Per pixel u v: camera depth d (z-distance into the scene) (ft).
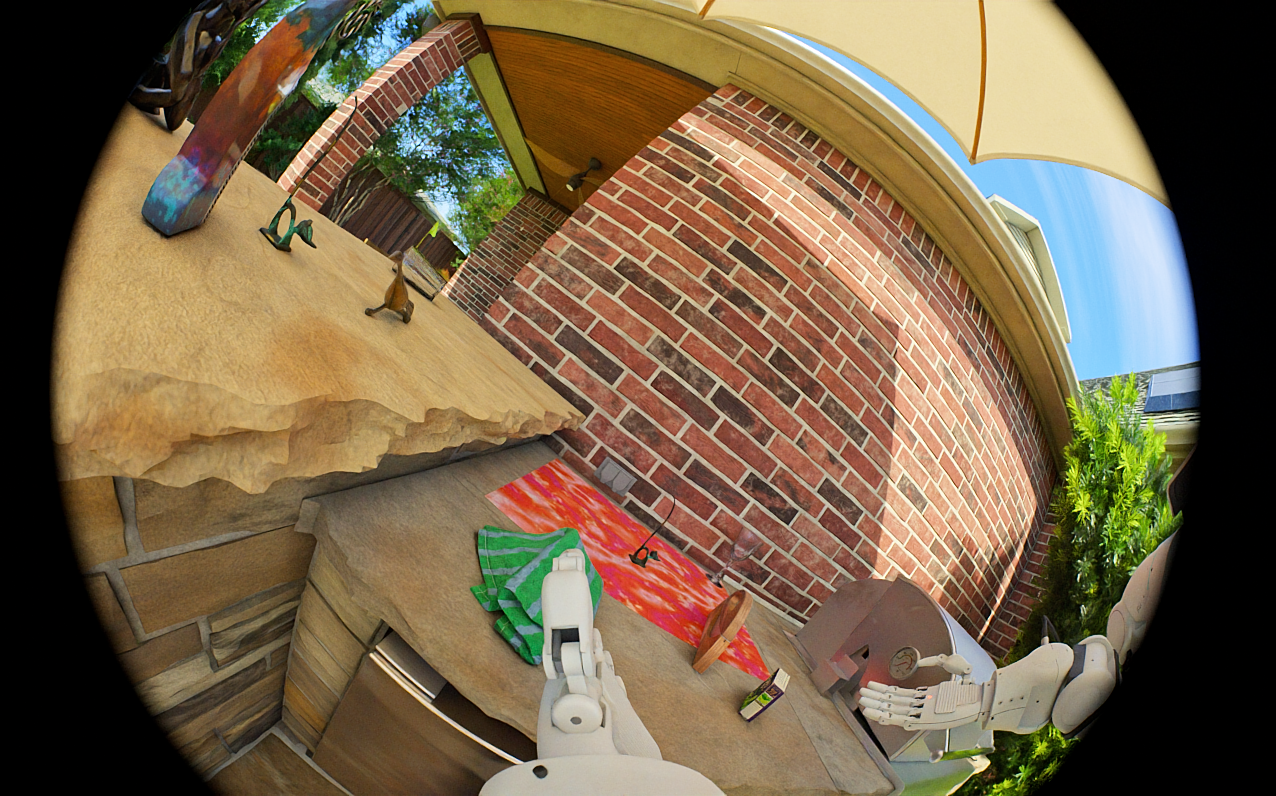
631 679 0.971
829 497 3.247
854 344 3.370
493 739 0.589
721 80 3.903
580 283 3.497
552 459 3.068
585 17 3.687
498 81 6.927
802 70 2.813
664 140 3.645
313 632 0.723
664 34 3.488
